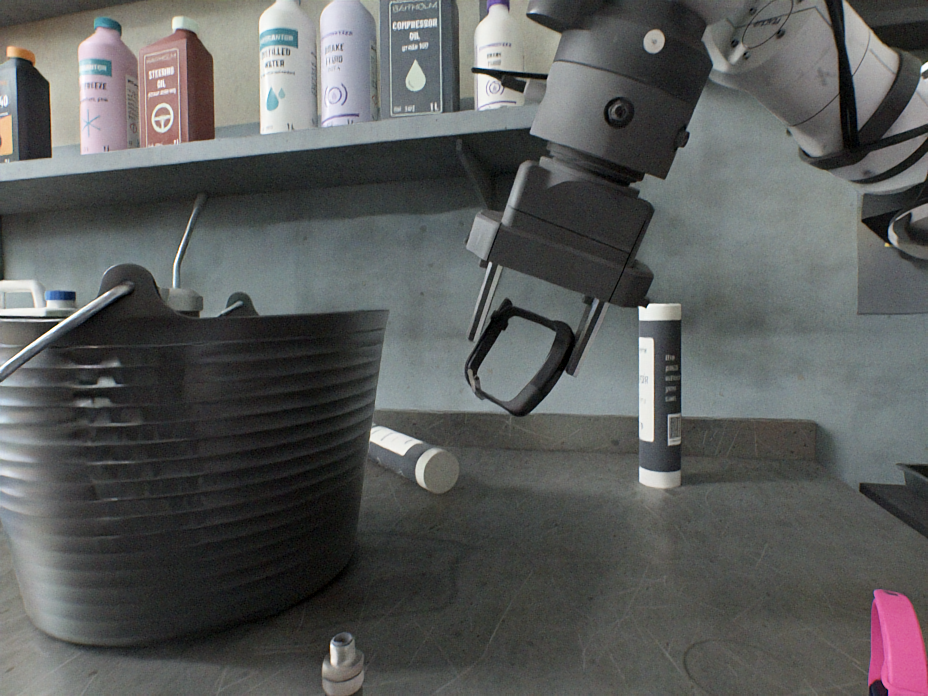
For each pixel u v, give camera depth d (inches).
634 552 19.51
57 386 12.25
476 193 32.44
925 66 14.58
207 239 40.91
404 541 20.79
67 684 12.68
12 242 45.42
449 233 36.48
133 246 42.53
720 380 32.86
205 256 41.00
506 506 24.56
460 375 36.65
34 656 13.77
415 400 37.46
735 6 10.79
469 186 36.05
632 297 13.04
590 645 13.98
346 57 30.92
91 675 13.00
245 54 39.62
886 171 14.02
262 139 29.82
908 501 27.58
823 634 14.28
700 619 15.09
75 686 12.61
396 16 29.27
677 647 13.83
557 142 11.62
